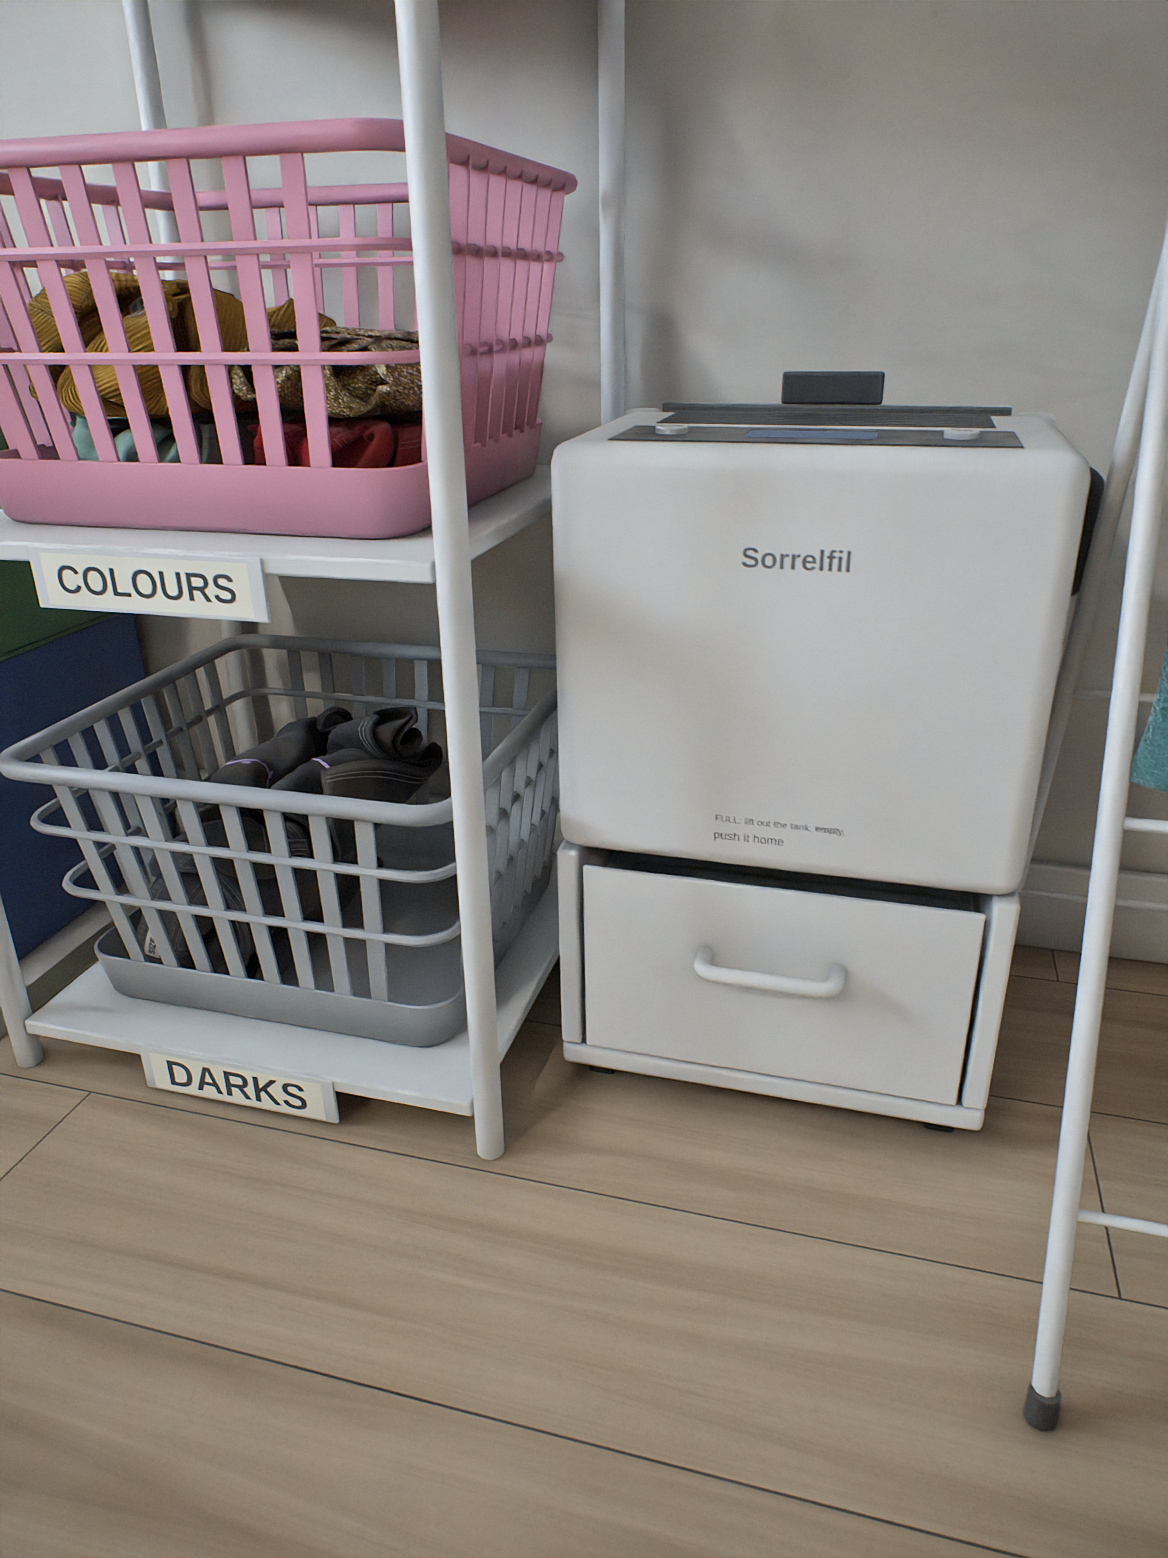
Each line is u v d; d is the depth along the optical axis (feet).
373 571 2.240
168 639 4.177
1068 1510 1.982
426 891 3.719
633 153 3.083
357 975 3.266
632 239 3.172
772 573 2.347
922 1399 2.184
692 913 2.737
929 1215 2.617
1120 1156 2.784
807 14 2.844
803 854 2.592
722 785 2.578
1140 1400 2.175
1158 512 1.988
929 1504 1.996
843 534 2.274
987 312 3.001
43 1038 3.297
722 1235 2.571
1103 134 2.775
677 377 3.291
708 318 3.201
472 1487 2.037
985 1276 2.453
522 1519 1.982
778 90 2.928
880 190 2.956
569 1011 2.972
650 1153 2.819
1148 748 2.390
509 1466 2.072
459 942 3.424
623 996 2.898
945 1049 2.695
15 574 3.500
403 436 2.485
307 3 3.158
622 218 3.058
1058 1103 2.968
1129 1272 2.457
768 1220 2.610
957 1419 2.145
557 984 3.514
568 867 2.787
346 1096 3.037
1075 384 3.012
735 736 2.520
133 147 2.075
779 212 3.042
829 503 2.257
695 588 2.406
